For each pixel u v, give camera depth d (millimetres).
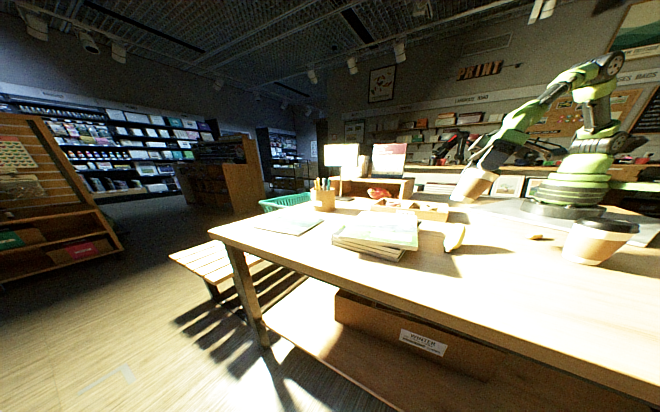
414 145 4033
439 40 3209
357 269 329
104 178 3659
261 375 697
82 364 737
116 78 3532
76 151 3318
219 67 4184
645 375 166
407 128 3778
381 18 2783
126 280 1253
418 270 325
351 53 2551
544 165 1657
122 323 922
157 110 4038
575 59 2613
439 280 298
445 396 478
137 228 2217
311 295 836
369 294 293
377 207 658
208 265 777
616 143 494
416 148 4037
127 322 928
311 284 910
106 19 2728
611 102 2591
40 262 1298
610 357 181
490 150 380
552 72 2753
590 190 527
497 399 471
